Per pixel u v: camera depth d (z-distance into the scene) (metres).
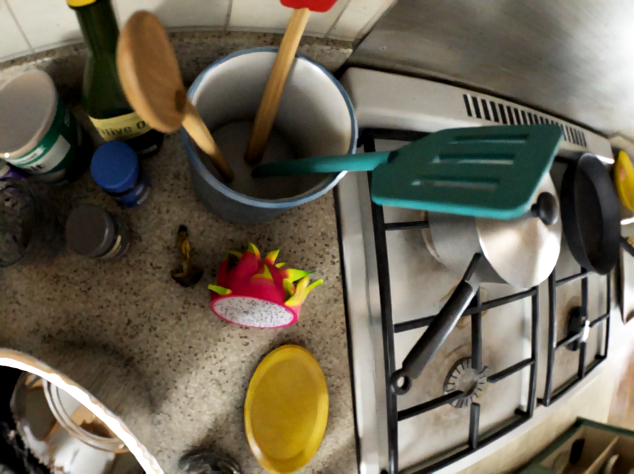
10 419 0.192
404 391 0.280
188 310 0.362
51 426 0.259
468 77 0.422
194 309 0.365
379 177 0.196
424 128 0.440
